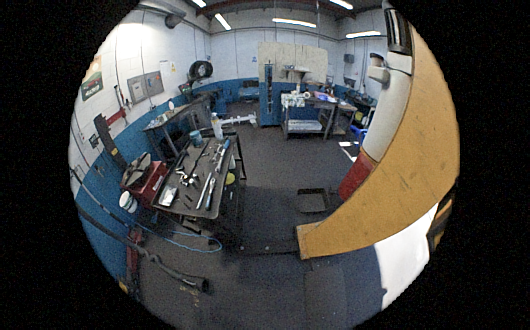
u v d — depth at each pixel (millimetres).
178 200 514
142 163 867
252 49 3577
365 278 383
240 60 3876
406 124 140
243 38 3194
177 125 2184
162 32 807
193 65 2256
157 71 1248
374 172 282
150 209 1022
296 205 1291
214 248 880
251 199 1378
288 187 1503
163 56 1239
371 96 2459
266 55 1708
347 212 411
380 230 199
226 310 319
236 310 338
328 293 406
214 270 685
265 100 2334
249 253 839
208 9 1365
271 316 290
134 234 599
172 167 687
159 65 1246
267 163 1871
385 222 189
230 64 3951
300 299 434
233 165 1132
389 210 188
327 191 1404
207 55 3210
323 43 3209
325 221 603
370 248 659
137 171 766
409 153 139
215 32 2807
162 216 1051
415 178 112
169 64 1527
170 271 481
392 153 204
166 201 488
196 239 926
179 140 1685
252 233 1045
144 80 1009
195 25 1667
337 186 1293
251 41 3319
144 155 942
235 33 2989
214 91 3432
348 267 590
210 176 658
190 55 2193
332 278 536
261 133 2621
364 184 329
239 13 2284
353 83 3118
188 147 913
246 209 1271
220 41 3156
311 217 1151
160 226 931
